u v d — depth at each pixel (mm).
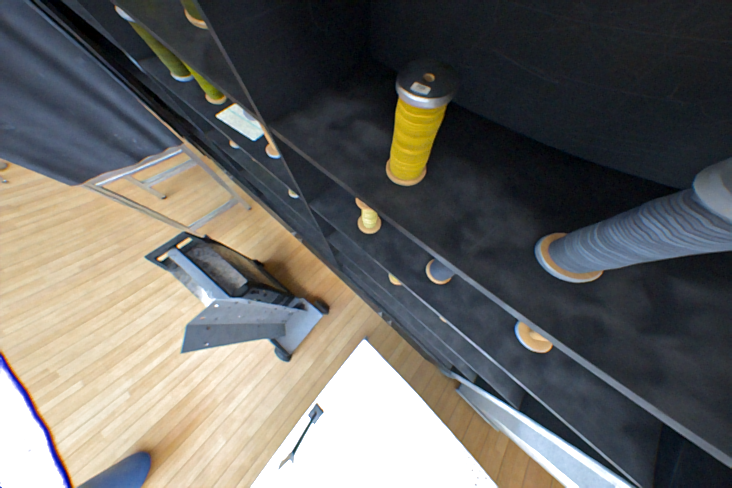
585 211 354
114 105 1338
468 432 1653
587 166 391
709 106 312
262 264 2059
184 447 1631
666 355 275
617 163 382
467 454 990
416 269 611
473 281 308
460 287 591
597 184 375
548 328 281
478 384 961
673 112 325
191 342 884
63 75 1206
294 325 1815
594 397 501
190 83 927
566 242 288
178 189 2534
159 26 536
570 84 352
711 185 188
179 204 2452
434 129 282
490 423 1566
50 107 1232
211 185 2570
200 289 1288
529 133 420
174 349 1865
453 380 1774
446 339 799
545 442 1006
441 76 252
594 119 361
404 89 244
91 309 2005
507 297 296
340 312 1979
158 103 1727
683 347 279
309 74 441
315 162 399
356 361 1118
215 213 2156
